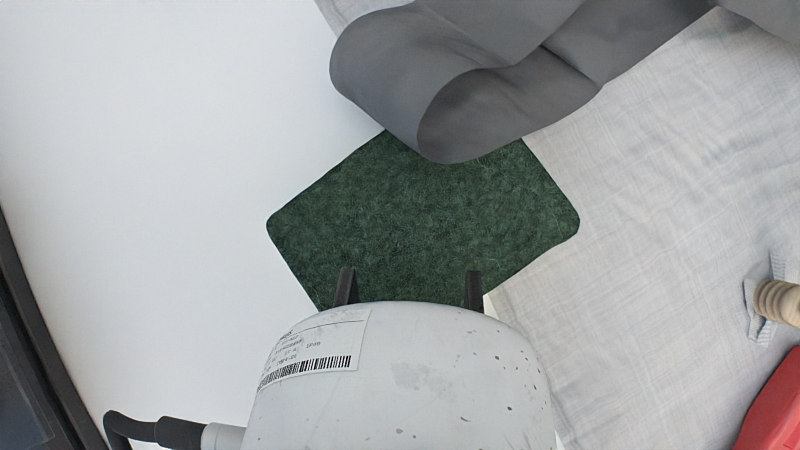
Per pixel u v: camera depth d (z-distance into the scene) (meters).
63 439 0.204
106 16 0.220
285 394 0.091
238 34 0.209
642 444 0.192
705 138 0.183
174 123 0.215
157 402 0.224
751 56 0.177
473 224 0.166
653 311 0.190
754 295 0.180
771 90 0.177
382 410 0.082
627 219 0.190
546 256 0.195
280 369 0.099
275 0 0.207
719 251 0.184
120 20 0.219
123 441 0.102
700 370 0.187
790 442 0.161
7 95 0.233
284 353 0.103
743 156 0.180
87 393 0.232
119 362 0.226
